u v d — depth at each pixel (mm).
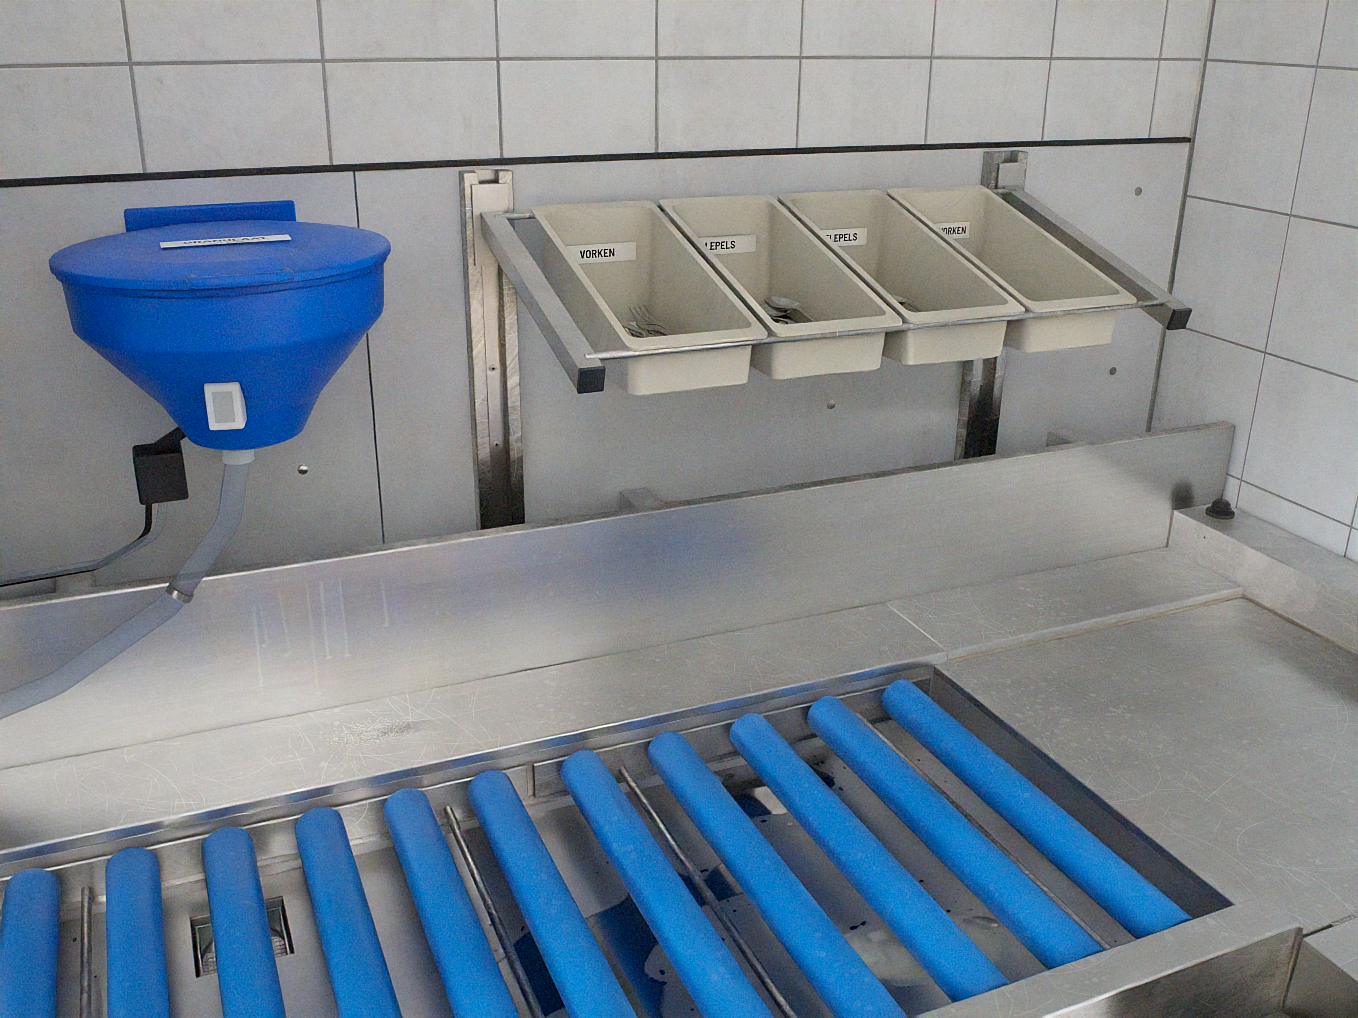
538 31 1450
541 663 1530
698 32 1526
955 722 1453
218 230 1259
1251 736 1426
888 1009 1031
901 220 1594
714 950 1095
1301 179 1713
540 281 1332
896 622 1654
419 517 1591
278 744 1364
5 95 1261
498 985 1058
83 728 1331
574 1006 1049
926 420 1857
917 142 1700
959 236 1698
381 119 1416
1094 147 1805
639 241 1520
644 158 1541
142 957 1076
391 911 1257
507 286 1504
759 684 1498
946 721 1454
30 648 1279
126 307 1099
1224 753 1392
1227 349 1877
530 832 1253
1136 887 1179
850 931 1237
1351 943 1102
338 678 1429
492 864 1329
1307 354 1745
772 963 1194
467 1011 1033
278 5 1332
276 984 1065
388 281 1471
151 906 1147
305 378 1205
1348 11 1608
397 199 1442
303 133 1388
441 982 1165
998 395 1861
